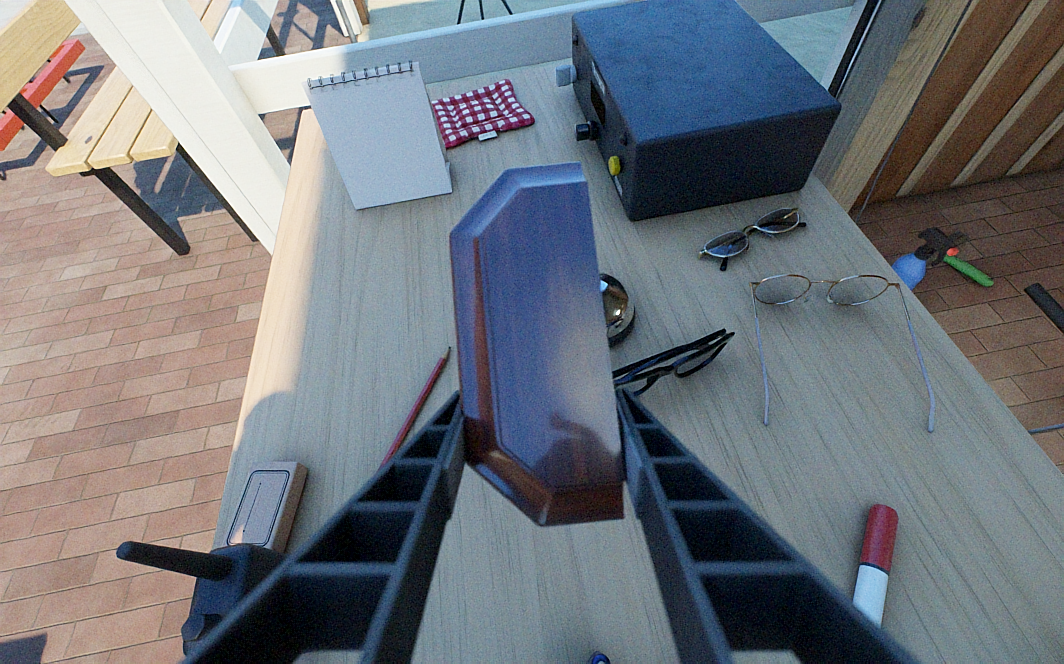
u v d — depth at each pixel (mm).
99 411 1364
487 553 370
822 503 368
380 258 567
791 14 1074
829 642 68
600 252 539
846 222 530
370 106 537
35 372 1468
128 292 1632
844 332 452
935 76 1183
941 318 1280
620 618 338
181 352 1459
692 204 552
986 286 1315
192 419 1320
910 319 453
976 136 1376
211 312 1542
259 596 68
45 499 1225
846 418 404
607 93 544
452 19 2621
